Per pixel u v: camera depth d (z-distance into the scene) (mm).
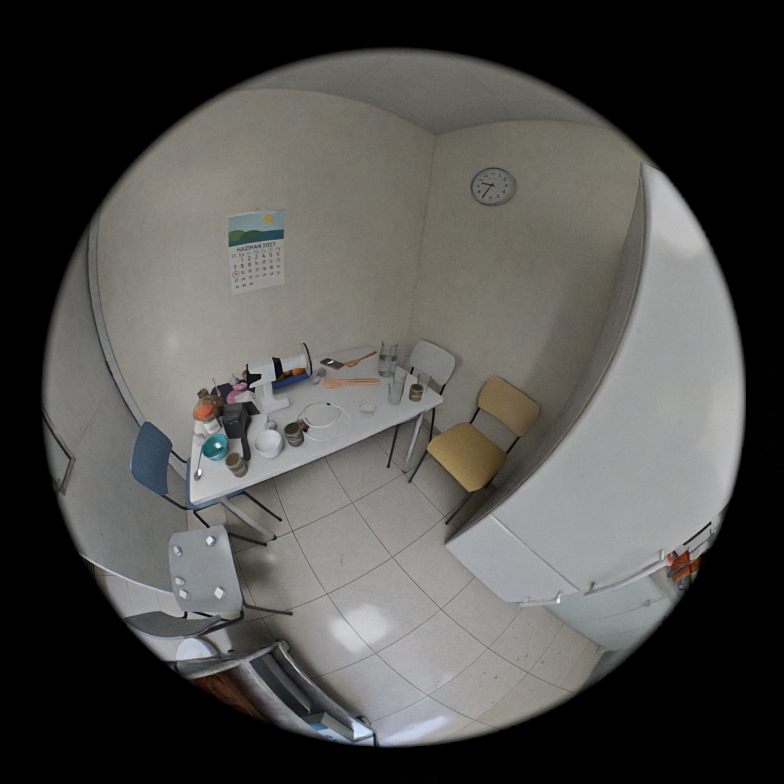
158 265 324
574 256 513
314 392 924
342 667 296
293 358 729
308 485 1232
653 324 123
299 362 739
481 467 997
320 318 1130
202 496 398
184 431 821
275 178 447
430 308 1388
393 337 1594
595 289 501
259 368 632
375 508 1172
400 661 362
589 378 421
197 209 305
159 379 589
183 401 757
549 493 402
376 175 698
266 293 836
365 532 1028
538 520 438
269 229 631
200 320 655
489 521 618
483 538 664
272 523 947
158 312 447
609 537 224
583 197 286
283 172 443
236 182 340
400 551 948
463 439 1166
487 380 1203
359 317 1300
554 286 671
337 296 1113
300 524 993
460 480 931
